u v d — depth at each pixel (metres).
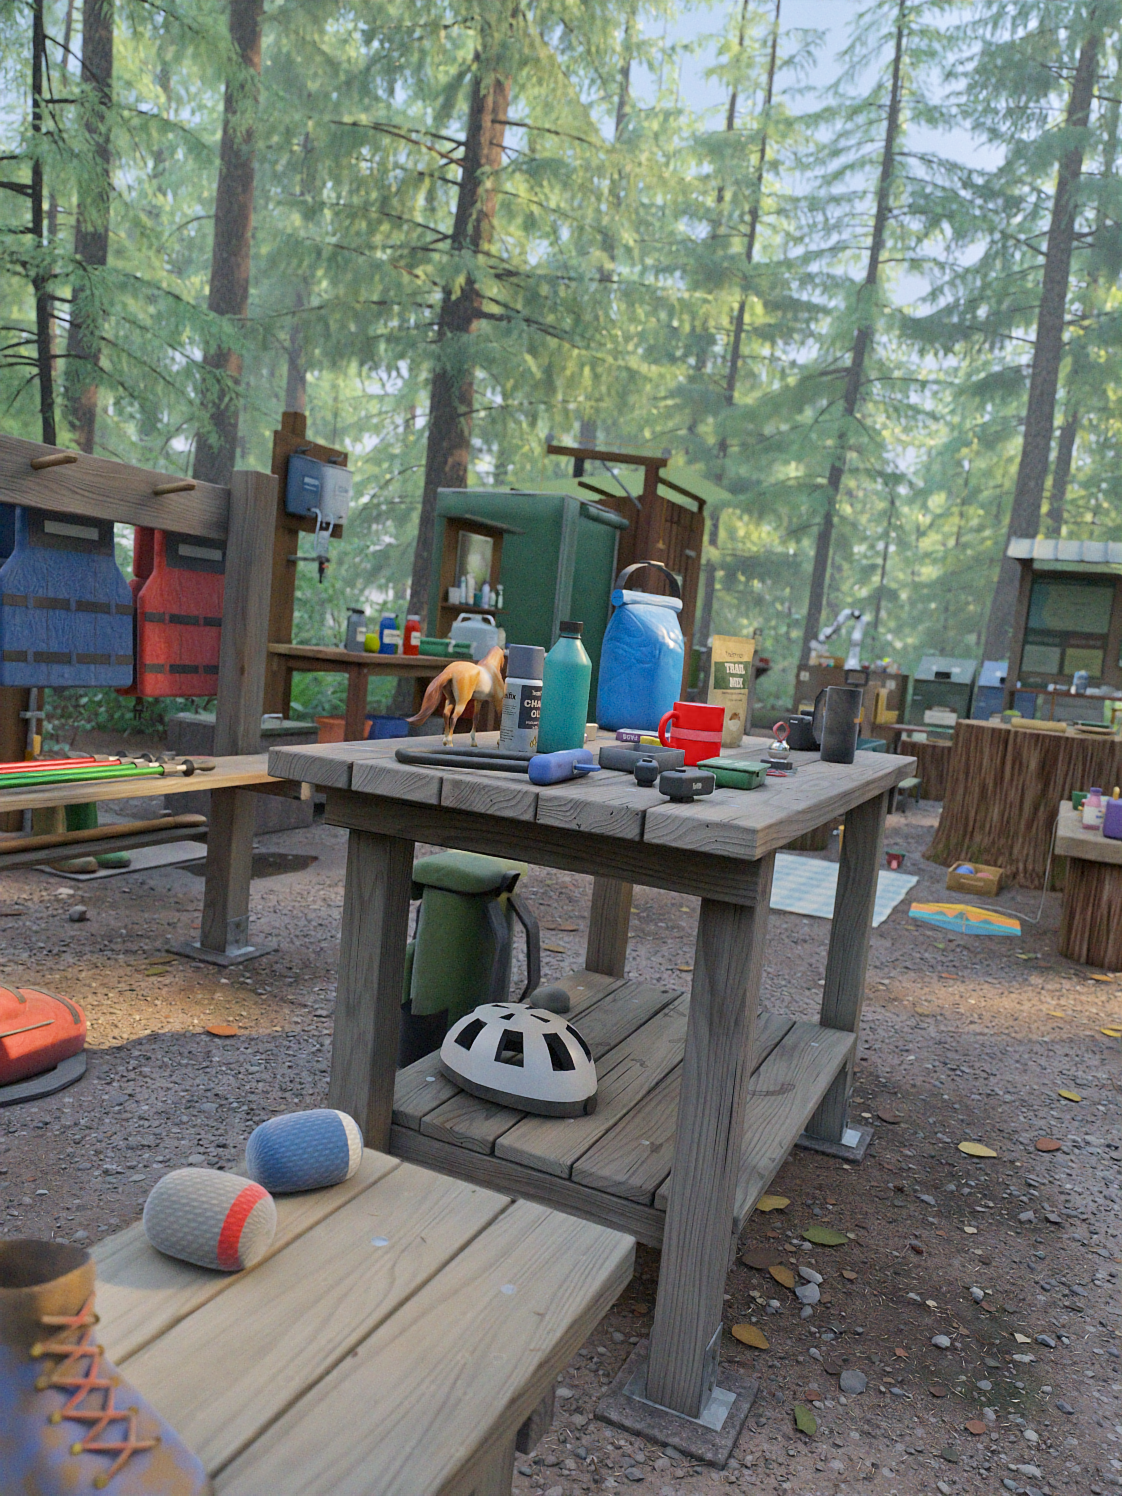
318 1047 2.457
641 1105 1.724
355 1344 0.773
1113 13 19.266
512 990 2.978
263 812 4.702
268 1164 0.934
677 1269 1.365
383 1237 0.904
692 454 23.764
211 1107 2.107
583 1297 0.848
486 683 1.600
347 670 5.150
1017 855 5.255
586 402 14.409
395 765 1.348
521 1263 0.886
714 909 1.321
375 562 25.652
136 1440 0.583
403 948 1.584
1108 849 3.765
